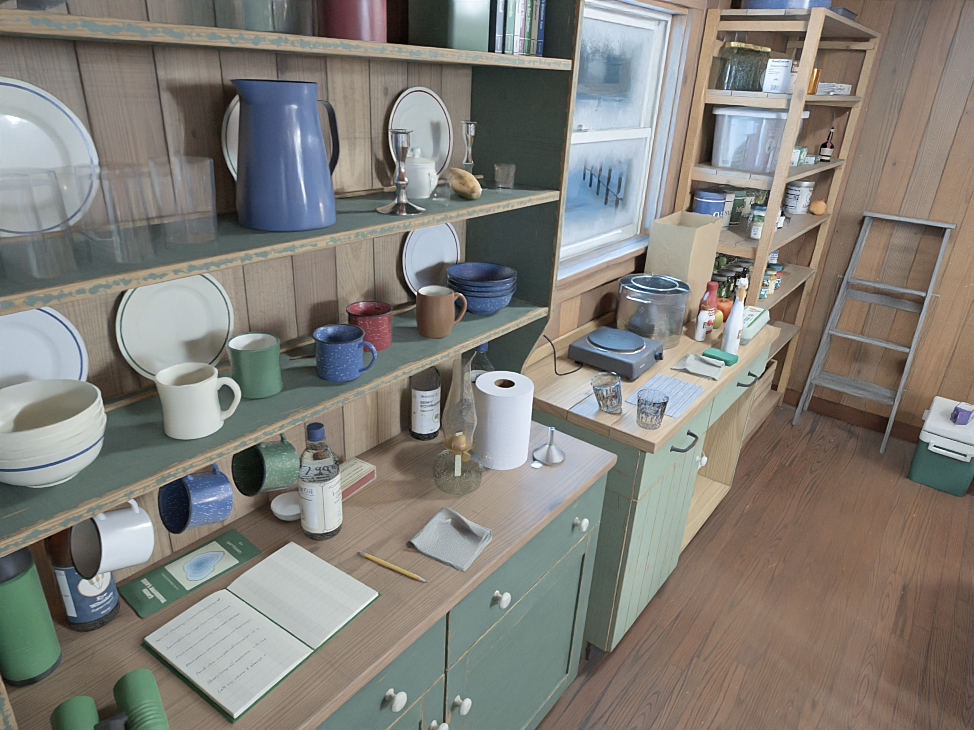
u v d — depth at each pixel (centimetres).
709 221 261.1
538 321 161.8
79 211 92.0
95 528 88.7
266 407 105.7
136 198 100.5
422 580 120.9
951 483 311.6
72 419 79.6
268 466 108.1
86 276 74.6
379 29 103.2
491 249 164.1
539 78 141.6
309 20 114.9
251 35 79.8
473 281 143.4
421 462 158.0
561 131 142.2
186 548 126.4
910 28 305.9
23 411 87.4
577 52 135.4
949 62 300.9
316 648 105.9
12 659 94.7
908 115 316.3
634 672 210.4
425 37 120.5
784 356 387.7
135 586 116.4
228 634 106.4
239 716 94.3
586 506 162.1
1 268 75.7
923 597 248.4
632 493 181.5
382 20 103.4
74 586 102.5
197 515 99.1
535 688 173.8
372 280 145.9
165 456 91.4
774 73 247.2
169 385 91.8
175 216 101.4
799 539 276.8
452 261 162.9
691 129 262.6
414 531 134.3
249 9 105.9
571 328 234.2
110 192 97.3
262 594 115.3
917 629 233.4
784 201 343.2
